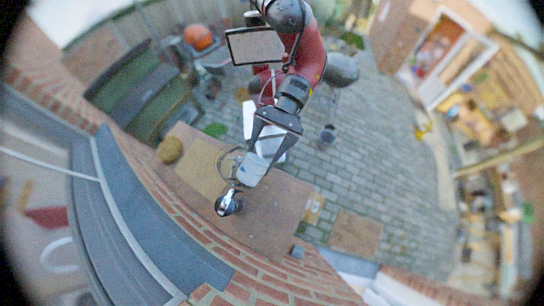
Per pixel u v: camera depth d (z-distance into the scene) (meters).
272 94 0.515
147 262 0.166
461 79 0.971
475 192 0.801
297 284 0.310
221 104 1.895
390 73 2.514
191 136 0.691
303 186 0.565
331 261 0.978
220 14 2.358
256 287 0.232
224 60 1.923
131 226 0.210
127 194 0.250
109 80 0.579
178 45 1.192
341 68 0.913
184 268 0.186
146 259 0.171
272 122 0.295
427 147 1.535
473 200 0.772
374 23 3.535
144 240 0.200
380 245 0.995
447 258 0.691
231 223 0.493
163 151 0.599
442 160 1.407
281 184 0.570
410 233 0.995
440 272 0.630
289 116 0.268
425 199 1.158
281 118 0.274
